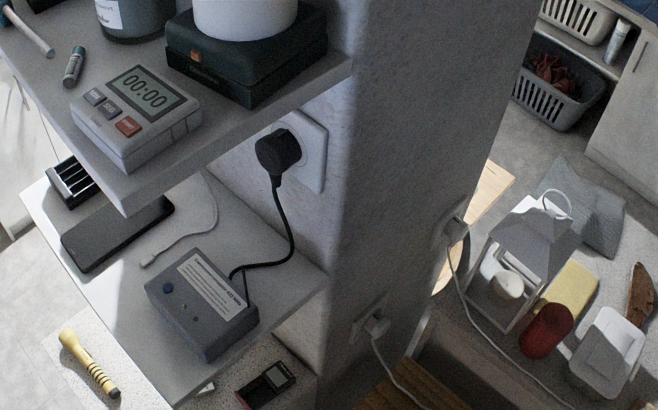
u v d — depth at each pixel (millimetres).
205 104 345
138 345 549
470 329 967
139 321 568
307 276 626
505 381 970
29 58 373
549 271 804
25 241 1971
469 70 581
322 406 1092
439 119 598
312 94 377
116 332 555
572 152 2555
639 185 2386
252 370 887
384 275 812
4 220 1845
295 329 835
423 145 608
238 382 870
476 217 1204
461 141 711
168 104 312
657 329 978
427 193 730
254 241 651
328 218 554
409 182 646
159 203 665
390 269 818
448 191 808
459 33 503
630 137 2220
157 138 305
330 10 377
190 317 538
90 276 597
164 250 627
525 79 2583
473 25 517
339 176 501
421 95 522
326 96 441
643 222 2293
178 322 533
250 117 340
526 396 946
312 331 783
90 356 849
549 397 881
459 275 2046
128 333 557
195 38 330
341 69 386
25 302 1795
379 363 1287
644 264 1087
